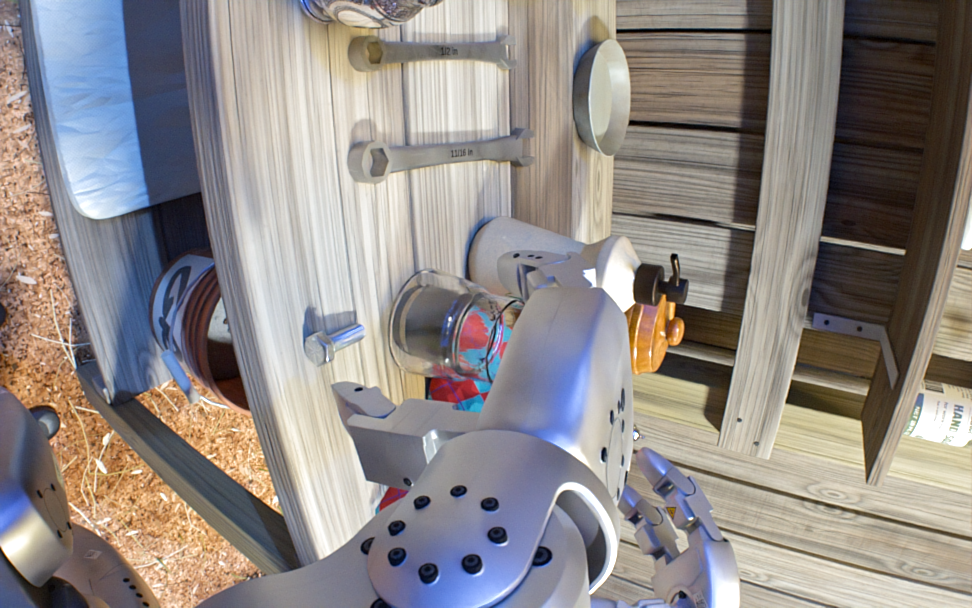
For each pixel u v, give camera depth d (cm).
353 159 29.4
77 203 58.6
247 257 25.0
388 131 32.1
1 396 38.6
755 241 66.9
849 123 58.3
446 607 8.5
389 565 9.4
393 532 10.1
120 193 63.8
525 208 49.6
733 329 93.3
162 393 99.2
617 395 16.4
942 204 44.5
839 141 73.0
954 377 72.9
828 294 66.9
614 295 37.1
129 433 68.2
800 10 53.8
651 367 47.8
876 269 62.1
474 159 39.4
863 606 94.2
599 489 12.5
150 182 67.6
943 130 45.7
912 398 49.3
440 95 35.8
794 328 67.5
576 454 13.6
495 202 44.8
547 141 51.1
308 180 27.5
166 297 69.7
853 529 91.0
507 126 44.2
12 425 33.5
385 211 33.4
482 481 11.3
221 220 24.7
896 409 50.7
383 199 33.0
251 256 25.2
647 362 47.1
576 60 53.6
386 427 17.4
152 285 73.8
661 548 43.3
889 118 55.3
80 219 61.8
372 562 9.8
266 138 24.6
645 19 67.8
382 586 9.1
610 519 12.3
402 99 32.6
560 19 48.9
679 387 84.5
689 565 36.4
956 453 61.9
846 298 65.6
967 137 39.0
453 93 37.0
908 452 66.1
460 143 37.5
